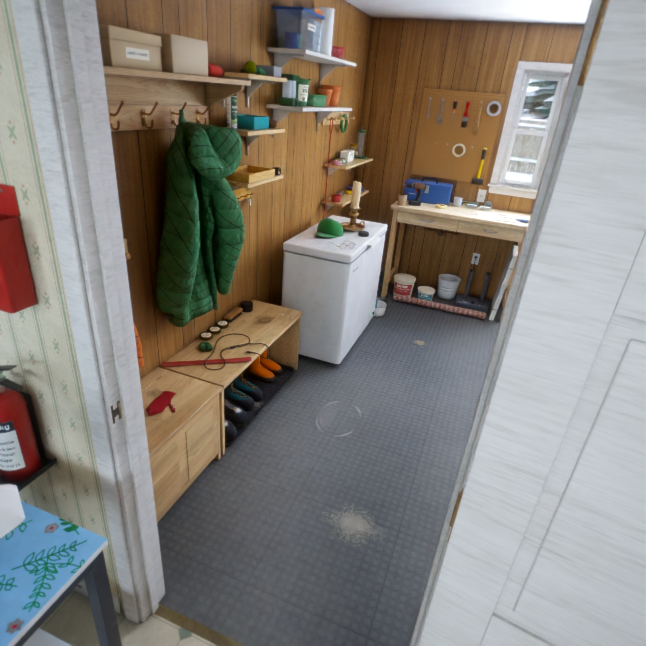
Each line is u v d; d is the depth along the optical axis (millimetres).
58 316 1161
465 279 4685
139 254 2022
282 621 1707
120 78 1702
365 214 4796
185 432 2029
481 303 4398
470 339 3873
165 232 1986
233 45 2305
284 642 1643
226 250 2271
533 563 826
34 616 970
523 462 757
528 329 676
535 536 806
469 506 843
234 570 1871
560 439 712
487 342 3848
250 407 2772
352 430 2707
